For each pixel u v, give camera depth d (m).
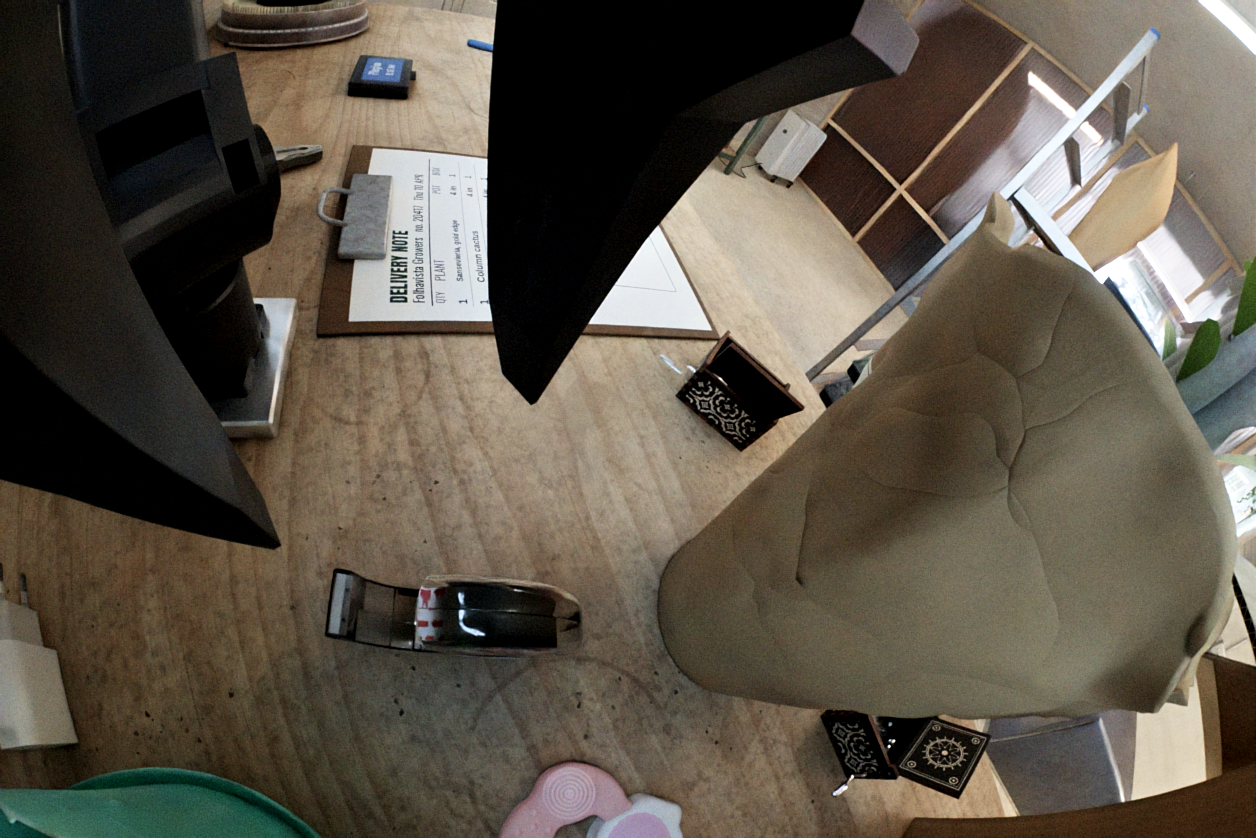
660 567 0.245
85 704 0.067
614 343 0.321
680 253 0.430
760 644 0.148
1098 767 0.635
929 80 2.692
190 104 0.076
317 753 0.122
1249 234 0.785
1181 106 0.798
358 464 0.197
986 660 0.076
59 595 0.079
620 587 0.228
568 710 0.182
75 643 0.076
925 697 0.094
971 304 0.083
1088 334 0.052
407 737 0.145
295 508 0.171
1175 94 0.783
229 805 0.079
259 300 0.193
